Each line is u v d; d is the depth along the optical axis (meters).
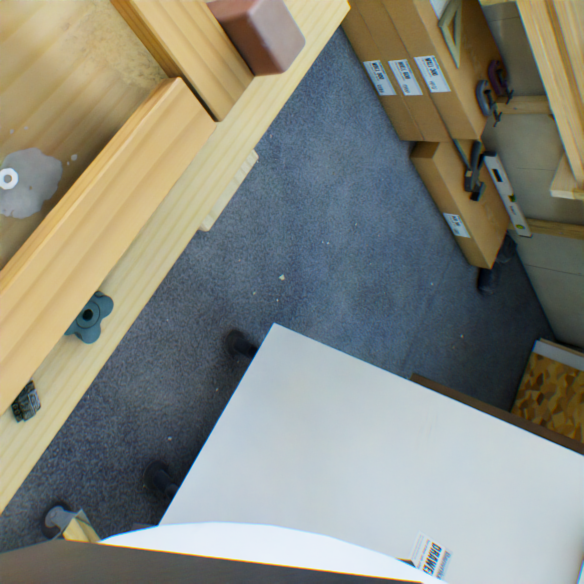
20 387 0.258
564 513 0.776
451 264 2.225
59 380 0.334
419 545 0.852
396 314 1.980
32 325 0.260
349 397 1.091
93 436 1.216
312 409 1.121
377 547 0.884
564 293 2.659
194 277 1.378
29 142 0.316
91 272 0.279
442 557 0.824
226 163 0.412
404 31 1.558
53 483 1.161
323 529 0.951
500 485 0.843
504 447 0.875
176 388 1.357
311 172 1.646
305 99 1.614
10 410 0.316
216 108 0.326
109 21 0.344
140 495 1.303
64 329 0.271
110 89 0.347
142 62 0.361
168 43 0.302
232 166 0.416
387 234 1.920
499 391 2.577
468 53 1.662
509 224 2.453
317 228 1.675
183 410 1.375
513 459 0.856
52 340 0.267
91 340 0.332
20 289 0.256
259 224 1.516
